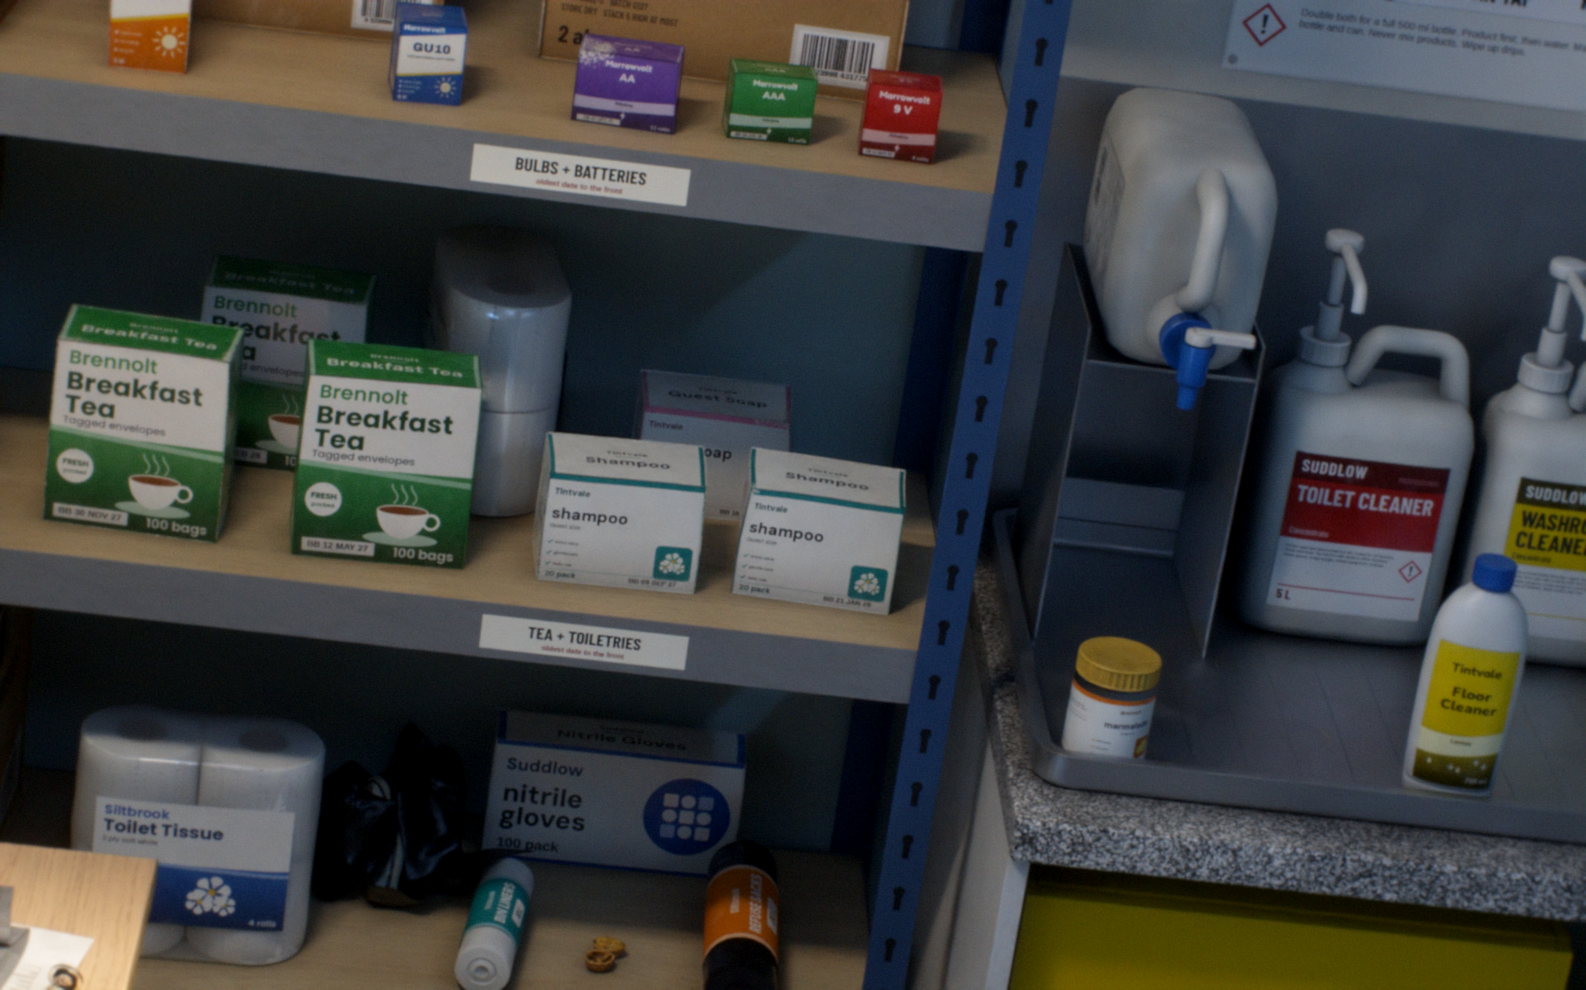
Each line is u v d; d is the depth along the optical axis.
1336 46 3.563
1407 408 3.507
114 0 3.142
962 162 3.241
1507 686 3.250
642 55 3.186
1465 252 3.642
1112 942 3.289
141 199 3.587
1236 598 3.580
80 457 3.306
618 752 3.709
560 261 3.622
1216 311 3.365
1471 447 3.522
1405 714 3.458
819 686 3.337
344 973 3.513
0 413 3.524
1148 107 3.455
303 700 3.786
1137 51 3.561
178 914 3.469
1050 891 3.280
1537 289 3.658
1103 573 3.651
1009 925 3.243
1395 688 3.505
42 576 3.276
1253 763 3.325
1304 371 3.520
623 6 3.325
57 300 3.621
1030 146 3.155
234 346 3.305
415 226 3.605
